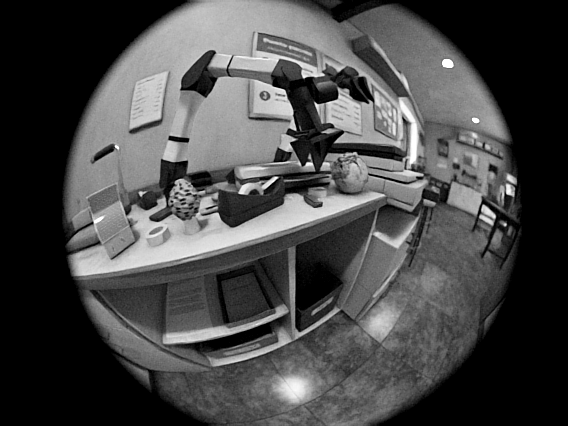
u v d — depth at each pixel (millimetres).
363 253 533
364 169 374
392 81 1045
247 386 284
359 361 411
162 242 169
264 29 366
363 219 510
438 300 565
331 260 738
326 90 237
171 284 415
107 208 87
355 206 319
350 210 299
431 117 2436
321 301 545
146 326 142
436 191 434
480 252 662
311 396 240
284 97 677
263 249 205
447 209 2444
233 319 342
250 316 363
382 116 1260
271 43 452
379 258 514
